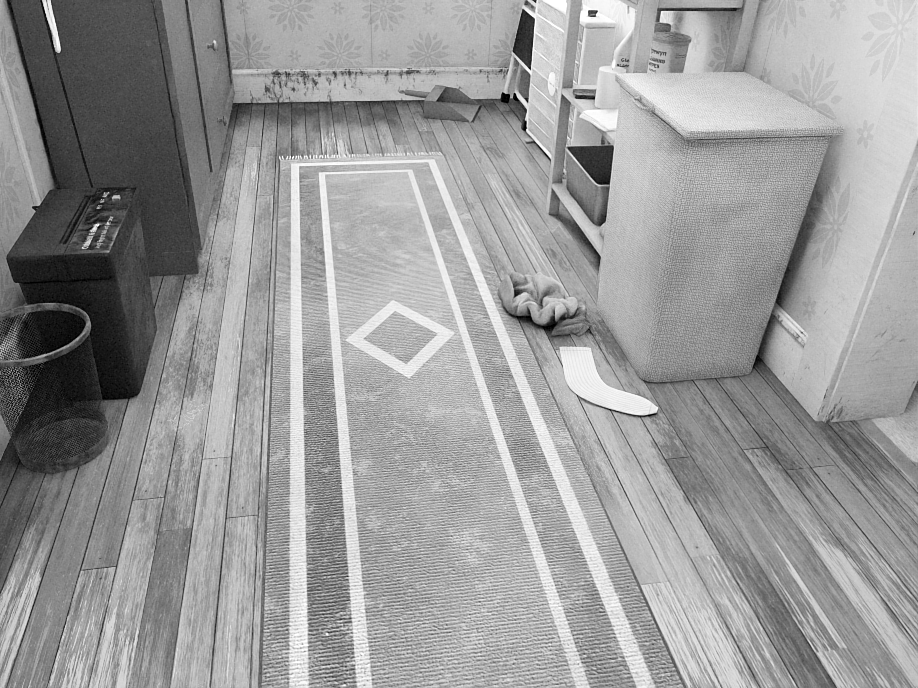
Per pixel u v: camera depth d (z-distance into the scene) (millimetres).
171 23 1939
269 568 1314
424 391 1740
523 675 1164
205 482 1487
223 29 3137
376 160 2923
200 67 2341
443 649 1196
